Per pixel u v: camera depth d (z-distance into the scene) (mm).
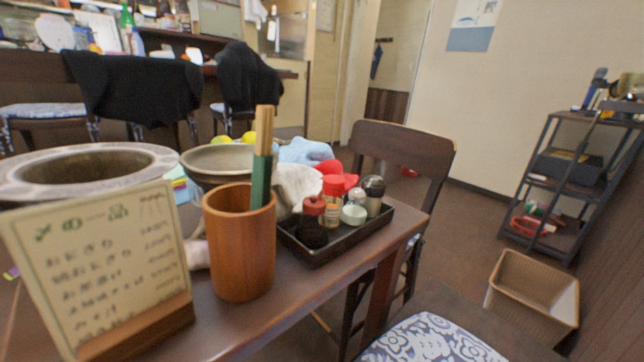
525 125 2042
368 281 718
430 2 3753
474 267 1420
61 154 310
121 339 216
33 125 1246
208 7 2038
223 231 253
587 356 764
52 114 1281
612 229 1171
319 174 469
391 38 4307
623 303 708
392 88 4506
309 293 312
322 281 332
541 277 1188
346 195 516
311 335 978
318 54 2886
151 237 233
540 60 1896
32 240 175
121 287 225
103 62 1268
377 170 2489
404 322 558
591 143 1790
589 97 1431
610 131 1712
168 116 1582
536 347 553
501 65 2076
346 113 3466
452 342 512
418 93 2639
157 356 232
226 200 311
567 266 1494
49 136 1653
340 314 1074
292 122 3038
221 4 2093
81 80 1234
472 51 2201
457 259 1474
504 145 2175
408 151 918
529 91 1979
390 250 430
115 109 1387
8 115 1214
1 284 1080
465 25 2202
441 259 1463
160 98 1521
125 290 228
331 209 412
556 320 894
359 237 411
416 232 490
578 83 1776
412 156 906
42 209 174
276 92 1858
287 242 375
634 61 1578
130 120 1446
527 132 2041
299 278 334
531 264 1207
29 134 1473
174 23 1928
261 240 272
